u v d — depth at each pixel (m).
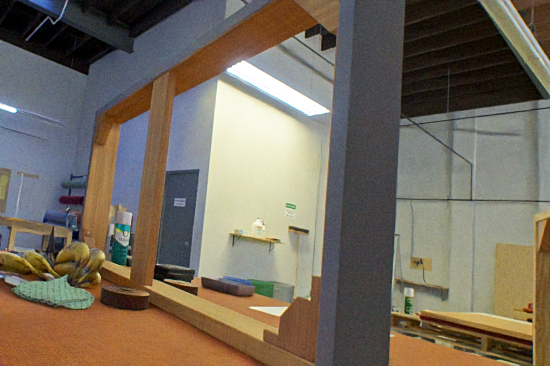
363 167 0.468
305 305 0.477
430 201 9.485
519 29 3.052
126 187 8.182
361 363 0.449
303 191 7.659
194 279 1.522
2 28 9.540
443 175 9.351
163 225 6.963
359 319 0.451
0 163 9.485
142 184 0.983
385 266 0.477
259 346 0.533
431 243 9.327
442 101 9.577
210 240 6.146
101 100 9.905
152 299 0.834
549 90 3.865
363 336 0.453
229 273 6.381
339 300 0.438
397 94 0.506
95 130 1.450
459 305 8.607
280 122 7.278
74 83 10.684
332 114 0.481
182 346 0.541
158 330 0.609
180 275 1.262
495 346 3.276
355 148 0.463
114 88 9.406
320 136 8.060
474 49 7.440
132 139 8.301
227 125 6.436
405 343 0.862
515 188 8.247
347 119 0.460
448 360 0.751
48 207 10.168
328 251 0.456
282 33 0.704
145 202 0.949
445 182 9.295
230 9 6.546
